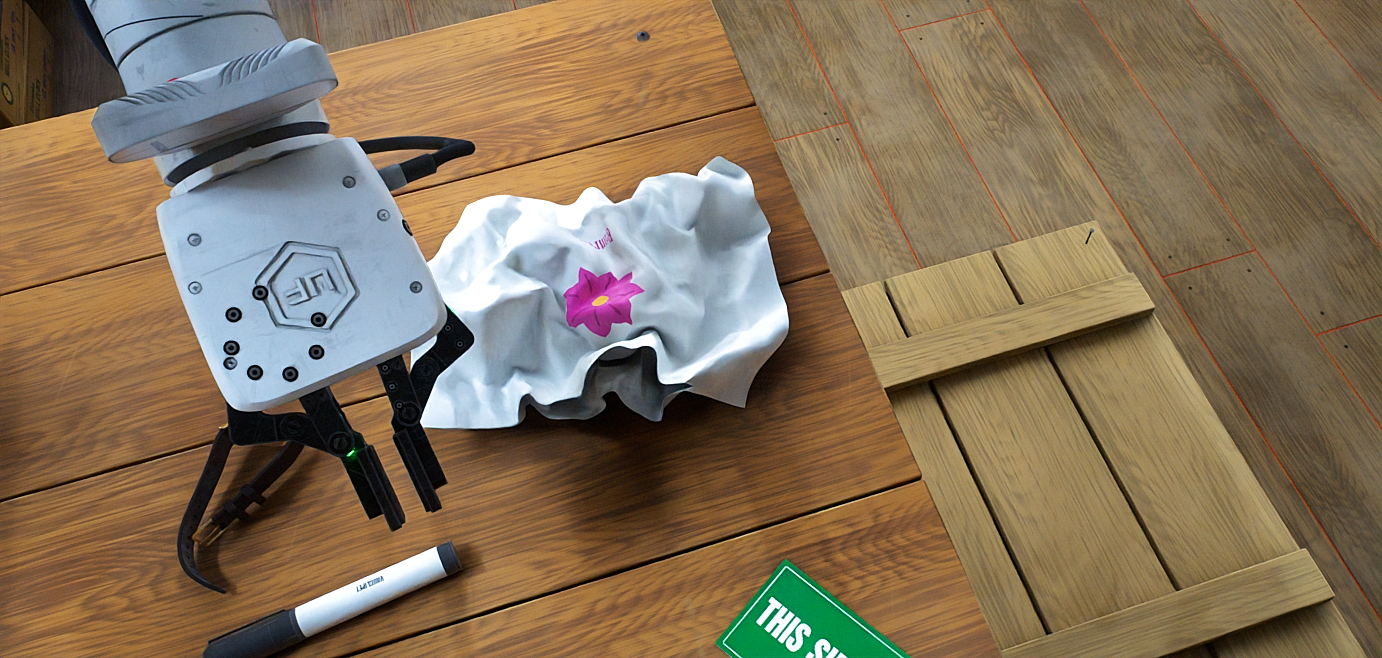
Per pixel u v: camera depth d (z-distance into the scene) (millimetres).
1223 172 1733
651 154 745
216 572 596
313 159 470
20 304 692
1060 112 1807
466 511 612
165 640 577
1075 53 1876
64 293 696
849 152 1773
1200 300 1609
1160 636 992
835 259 1663
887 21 1928
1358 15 1908
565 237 657
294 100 439
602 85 780
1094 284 1193
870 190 1731
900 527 601
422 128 762
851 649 565
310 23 1959
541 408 625
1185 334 1579
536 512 610
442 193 731
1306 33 1888
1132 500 1079
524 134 757
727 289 676
